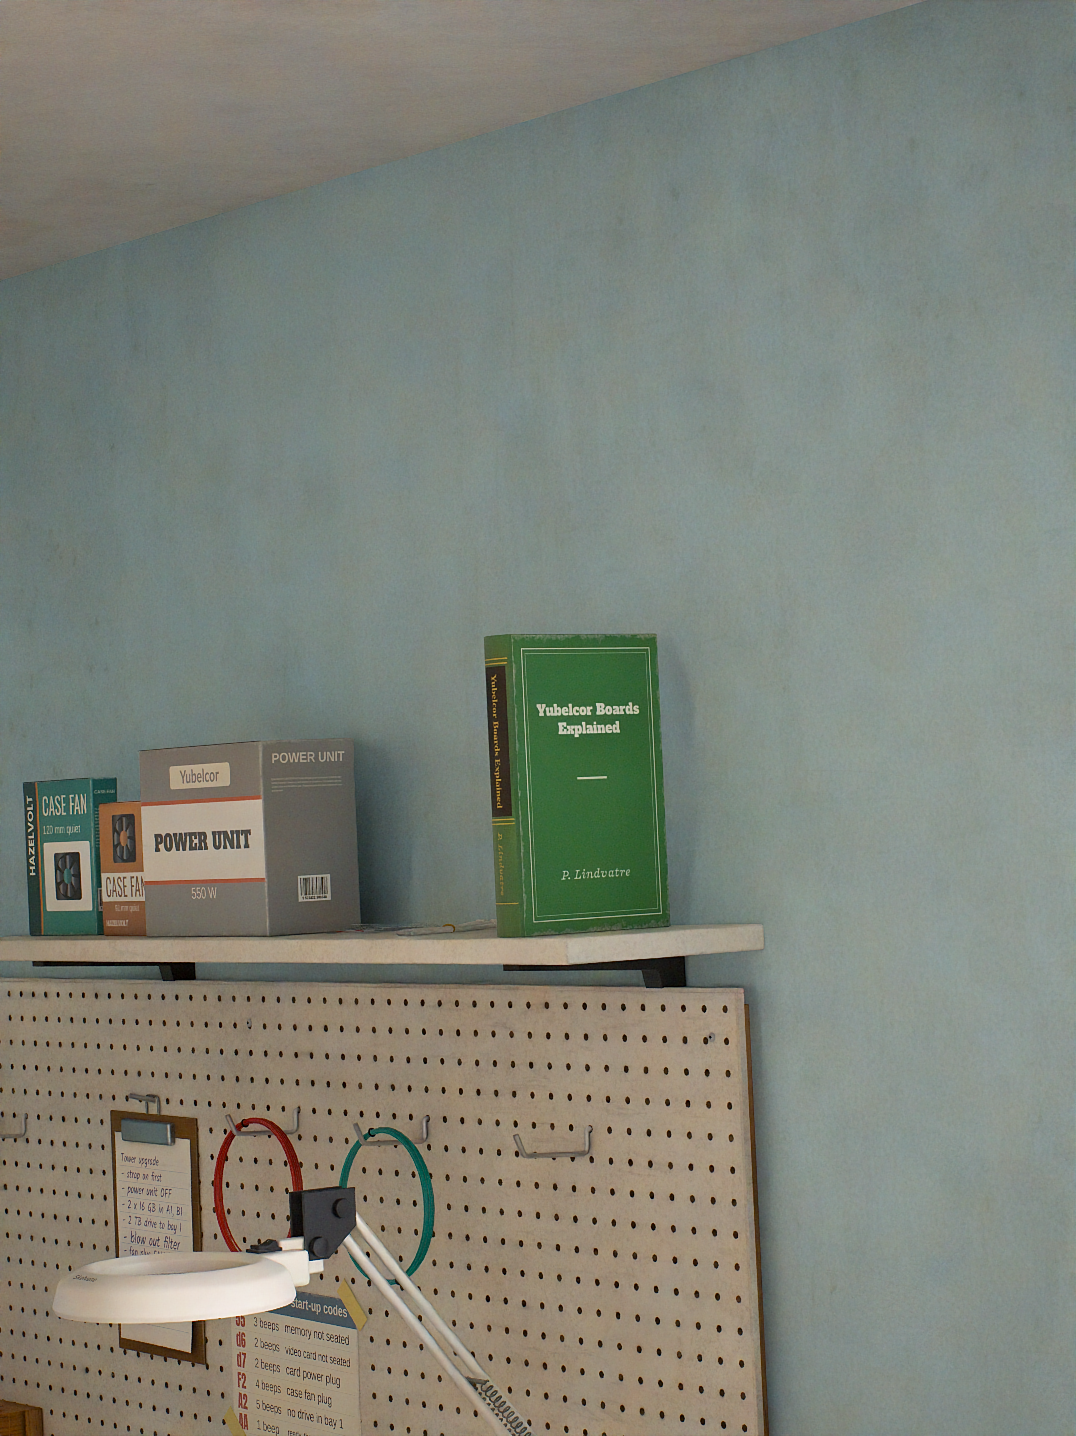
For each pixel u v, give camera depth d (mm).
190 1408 3412
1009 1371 2570
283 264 3289
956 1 2586
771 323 2753
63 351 3611
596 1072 2906
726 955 2810
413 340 3129
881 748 2665
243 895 3066
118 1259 2554
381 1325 3156
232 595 3369
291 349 3282
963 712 2595
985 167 2566
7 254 3548
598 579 2929
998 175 2556
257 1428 3317
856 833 2688
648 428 2874
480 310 3050
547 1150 2959
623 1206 2881
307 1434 3250
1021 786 2549
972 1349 2600
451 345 3084
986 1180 2585
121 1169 3497
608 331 2913
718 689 2812
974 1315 2597
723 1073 2779
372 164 3159
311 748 3073
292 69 2748
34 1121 3640
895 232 2641
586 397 2937
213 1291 2437
